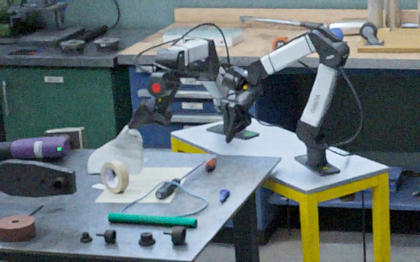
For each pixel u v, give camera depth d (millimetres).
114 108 4842
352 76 5224
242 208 3261
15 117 4941
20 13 5236
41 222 2823
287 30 5025
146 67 4630
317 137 3362
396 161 5291
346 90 5248
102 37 5189
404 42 4589
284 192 3238
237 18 5224
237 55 4544
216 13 5238
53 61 4800
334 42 3259
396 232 4955
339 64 3207
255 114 4628
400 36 4711
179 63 3167
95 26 5409
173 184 3017
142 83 4689
